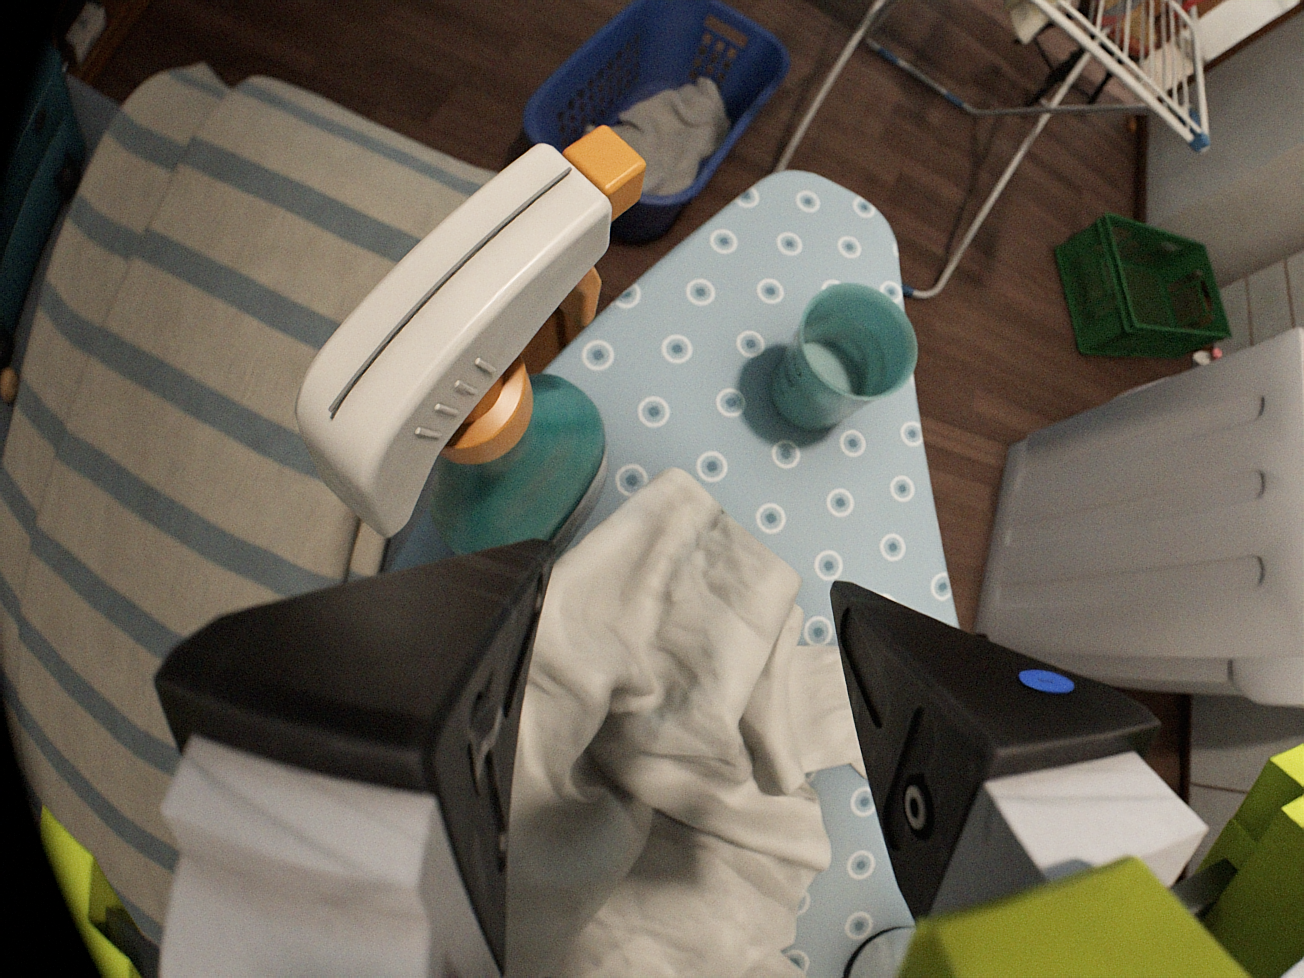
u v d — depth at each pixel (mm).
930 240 1499
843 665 85
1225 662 824
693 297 282
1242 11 2980
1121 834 52
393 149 304
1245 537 893
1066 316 1844
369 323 51
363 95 449
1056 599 1159
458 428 84
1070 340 1831
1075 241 1818
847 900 256
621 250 891
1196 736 1669
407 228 310
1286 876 61
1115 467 1189
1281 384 963
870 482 345
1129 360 2038
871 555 334
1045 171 1948
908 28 1598
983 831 50
